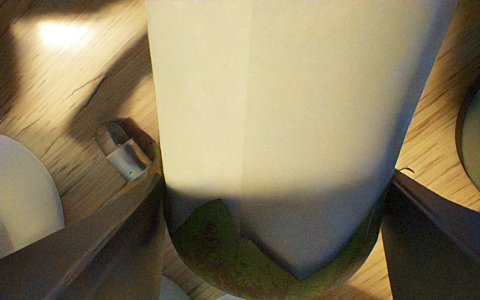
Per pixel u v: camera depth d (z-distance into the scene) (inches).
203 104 3.76
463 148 9.16
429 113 9.81
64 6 10.12
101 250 3.44
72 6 10.10
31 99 10.74
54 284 2.93
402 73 3.68
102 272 3.45
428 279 3.84
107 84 10.44
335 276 4.40
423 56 3.77
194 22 3.55
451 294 3.45
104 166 10.95
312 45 3.36
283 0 3.25
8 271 3.12
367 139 3.83
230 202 4.01
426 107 9.78
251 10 3.31
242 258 4.18
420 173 10.15
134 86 10.38
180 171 4.21
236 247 4.15
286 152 3.71
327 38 3.35
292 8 3.26
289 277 4.23
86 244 3.46
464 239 3.33
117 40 10.17
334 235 4.21
